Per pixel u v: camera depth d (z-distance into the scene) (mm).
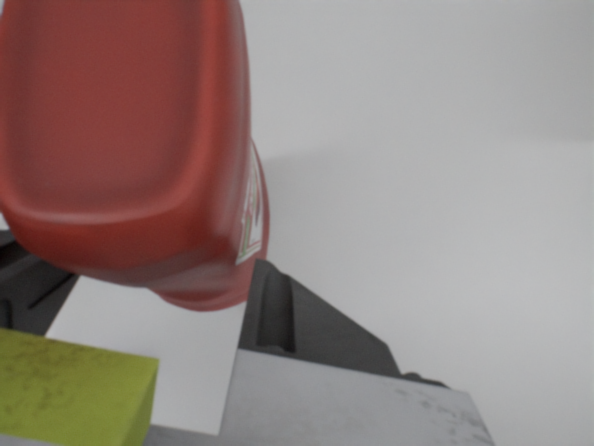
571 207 258
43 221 80
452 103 273
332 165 261
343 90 273
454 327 240
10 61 88
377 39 283
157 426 59
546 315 242
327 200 256
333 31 283
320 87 273
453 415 76
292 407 70
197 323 237
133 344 234
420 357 235
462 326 240
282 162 261
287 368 78
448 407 78
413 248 250
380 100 272
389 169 261
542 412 230
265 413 67
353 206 255
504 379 234
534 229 254
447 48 282
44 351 53
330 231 251
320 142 264
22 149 84
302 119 268
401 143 265
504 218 255
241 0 288
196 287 160
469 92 275
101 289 241
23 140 85
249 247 155
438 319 240
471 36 285
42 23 91
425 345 237
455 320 241
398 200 257
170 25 92
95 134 85
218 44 91
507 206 257
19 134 85
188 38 91
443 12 289
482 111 272
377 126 268
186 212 83
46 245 84
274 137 265
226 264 124
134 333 235
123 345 234
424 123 269
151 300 240
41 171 83
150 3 93
